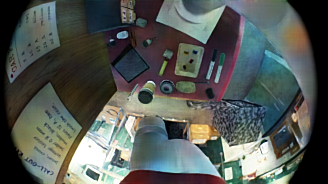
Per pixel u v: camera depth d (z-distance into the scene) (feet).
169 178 0.196
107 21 0.685
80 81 0.844
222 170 4.145
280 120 1.430
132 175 0.227
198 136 5.725
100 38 1.038
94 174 3.604
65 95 0.641
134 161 0.361
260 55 2.750
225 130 3.196
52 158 0.299
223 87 1.289
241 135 2.447
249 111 2.370
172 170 0.343
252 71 3.355
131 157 0.394
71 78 0.709
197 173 0.197
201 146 6.196
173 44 1.073
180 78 1.340
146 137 0.504
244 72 3.527
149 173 0.228
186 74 1.226
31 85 0.237
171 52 1.068
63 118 0.584
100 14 0.635
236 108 2.524
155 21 0.932
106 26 0.719
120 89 1.678
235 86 4.093
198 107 2.762
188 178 0.184
